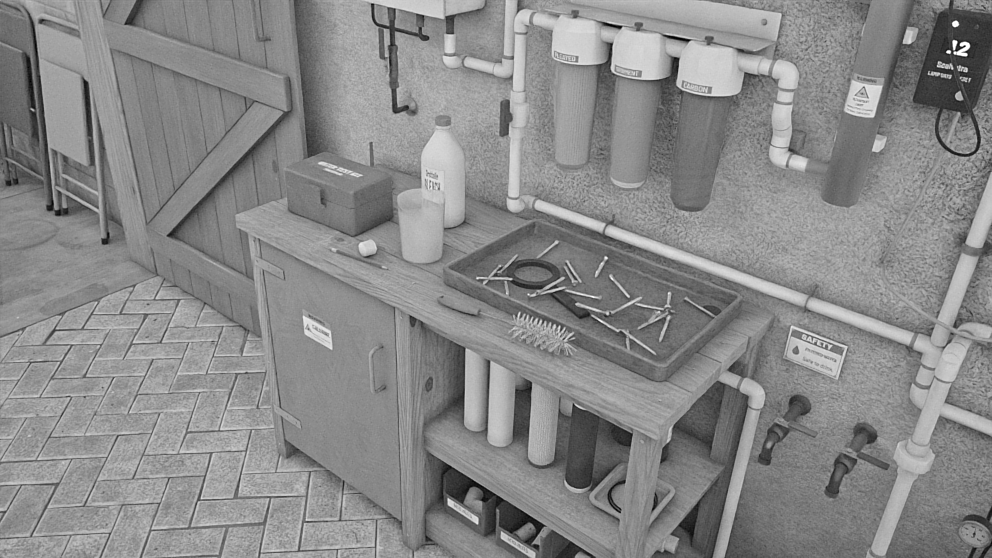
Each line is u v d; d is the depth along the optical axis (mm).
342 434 2186
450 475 2145
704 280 1842
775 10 1522
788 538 1963
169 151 2901
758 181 1673
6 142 4284
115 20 2754
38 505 2277
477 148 2140
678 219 1827
